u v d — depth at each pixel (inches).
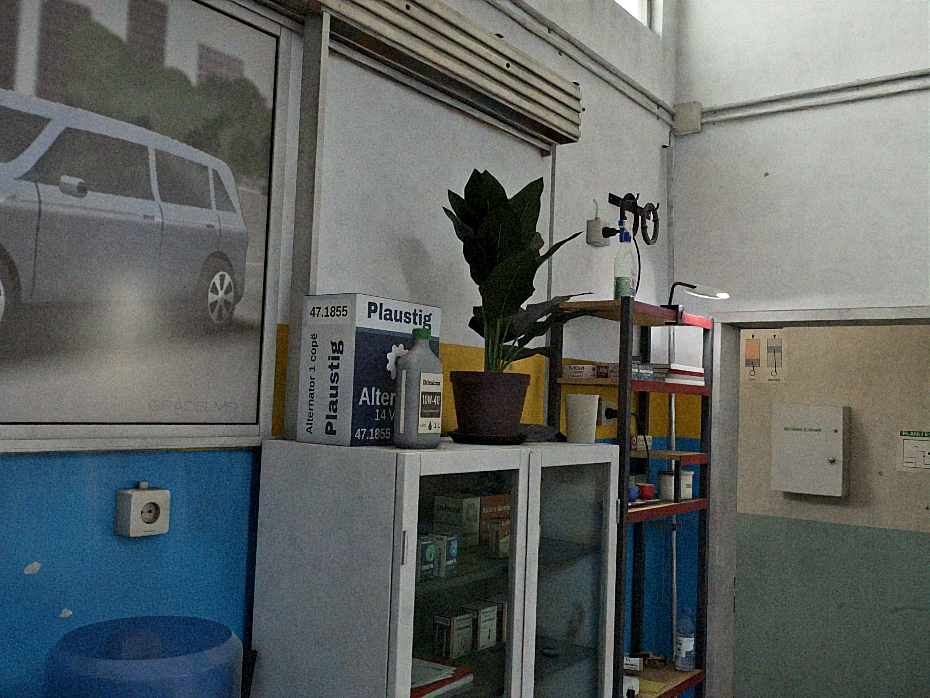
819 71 128.93
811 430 179.00
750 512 191.23
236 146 70.91
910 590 171.49
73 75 59.92
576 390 116.16
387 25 79.85
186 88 67.14
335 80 80.85
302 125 74.57
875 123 123.76
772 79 133.05
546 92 101.06
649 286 134.13
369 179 84.44
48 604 59.13
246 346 71.64
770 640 186.78
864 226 123.68
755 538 190.18
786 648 184.70
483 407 77.76
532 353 84.58
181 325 66.71
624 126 127.62
